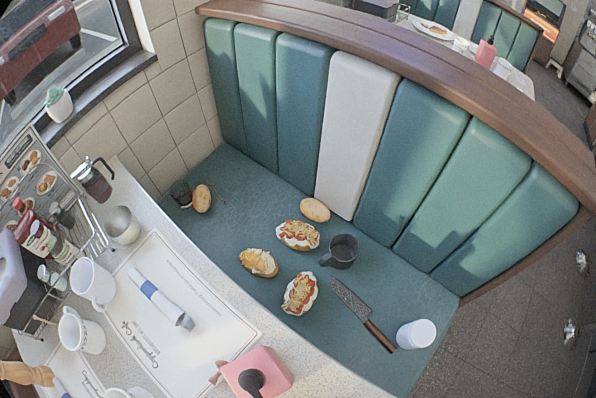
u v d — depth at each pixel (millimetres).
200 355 436
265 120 814
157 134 841
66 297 431
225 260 839
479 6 1236
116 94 615
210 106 984
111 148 699
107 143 676
